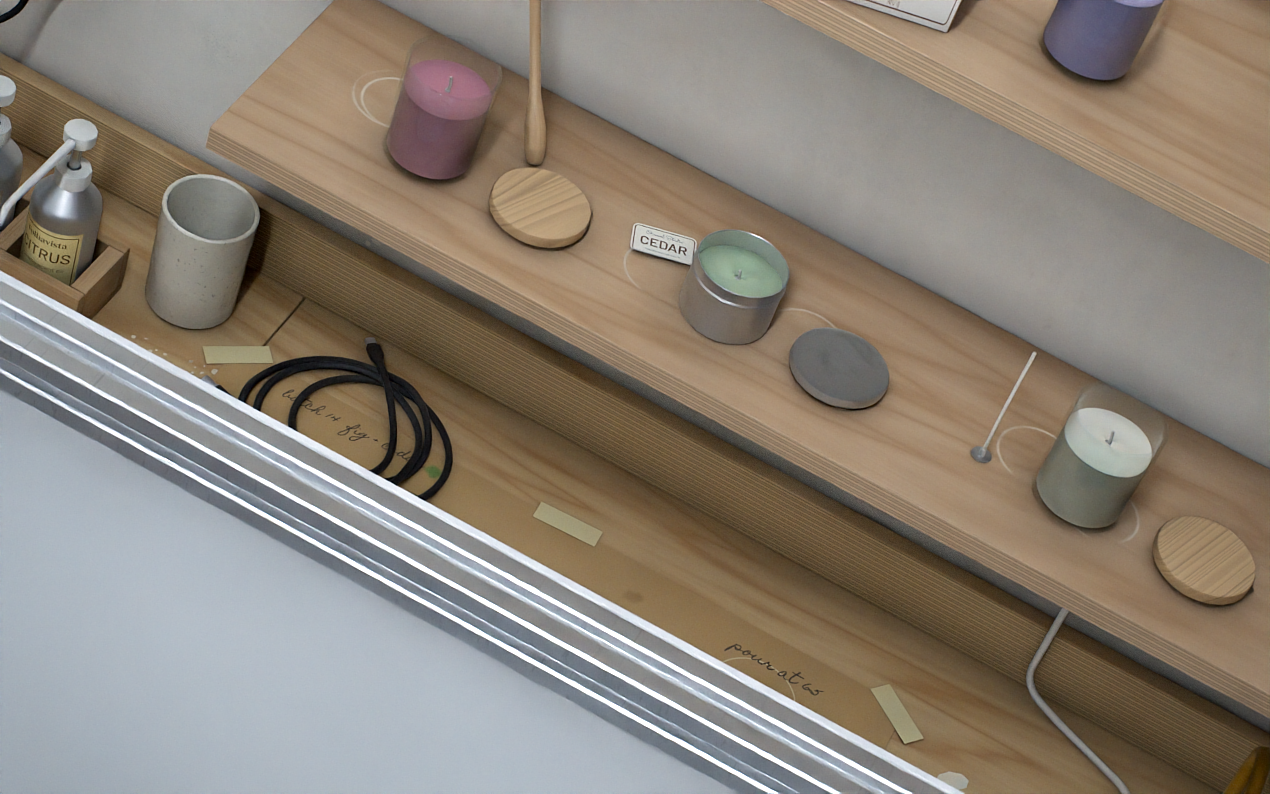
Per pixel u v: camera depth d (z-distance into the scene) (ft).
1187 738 7.999
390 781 6.143
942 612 8.096
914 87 7.234
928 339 7.428
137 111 8.330
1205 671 6.953
